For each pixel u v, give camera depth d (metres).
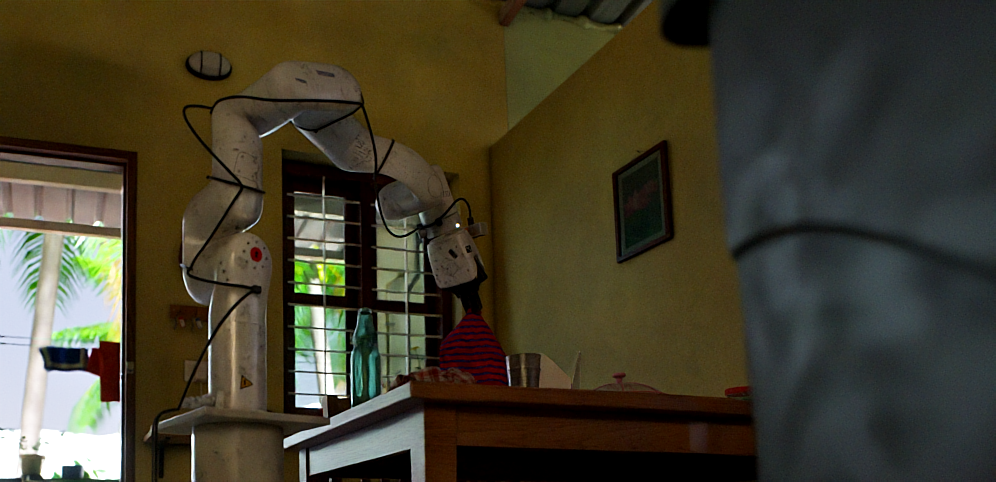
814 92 0.406
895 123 0.357
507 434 1.364
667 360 2.585
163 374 3.166
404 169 1.464
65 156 3.155
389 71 3.566
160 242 3.203
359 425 1.565
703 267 2.438
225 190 1.283
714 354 2.396
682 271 2.523
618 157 2.818
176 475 3.150
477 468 2.107
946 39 0.342
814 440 0.421
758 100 0.454
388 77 3.562
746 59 0.466
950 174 0.331
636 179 2.718
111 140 3.177
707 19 0.558
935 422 0.341
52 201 5.260
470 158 3.653
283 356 3.418
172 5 3.294
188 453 3.170
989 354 0.320
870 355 0.376
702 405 1.427
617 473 2.233
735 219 0.483
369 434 1.560
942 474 0.338
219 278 1.266
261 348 1.277
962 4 0.340
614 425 1.429
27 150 3.098
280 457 1.263
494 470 2.122
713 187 2.399
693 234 2.478
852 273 0.387
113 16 3.217
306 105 1.301
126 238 3.170
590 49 3.906
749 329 0.485
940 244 0.332
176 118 3.262
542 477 2.162
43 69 3.119
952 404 0.333
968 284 0.328
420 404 1.329
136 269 3.167
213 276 1.293
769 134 0.443
